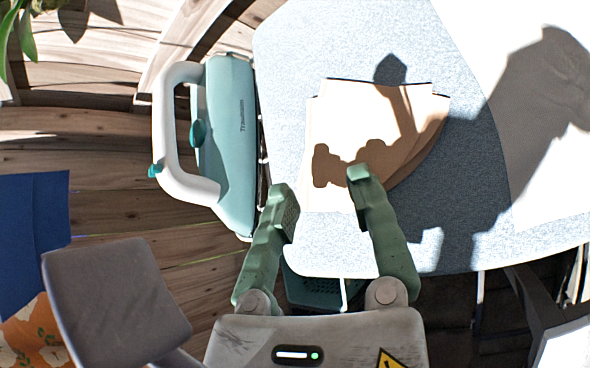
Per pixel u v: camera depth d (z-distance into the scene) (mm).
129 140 600
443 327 729
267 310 91
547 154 74
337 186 192
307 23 217
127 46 359
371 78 172
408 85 150
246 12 375
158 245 658
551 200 72
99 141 534
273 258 126
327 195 200
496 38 88
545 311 70
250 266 118
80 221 471
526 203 88
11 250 212
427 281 821
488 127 108
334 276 205
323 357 54
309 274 227
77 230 458
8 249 205
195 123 270
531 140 83
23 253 241
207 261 785
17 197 252
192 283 715
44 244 308
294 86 234
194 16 320
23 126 288
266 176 1087
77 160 489
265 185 1109
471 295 661
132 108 564
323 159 201
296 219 163
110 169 578
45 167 396
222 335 73
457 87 122
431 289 803
